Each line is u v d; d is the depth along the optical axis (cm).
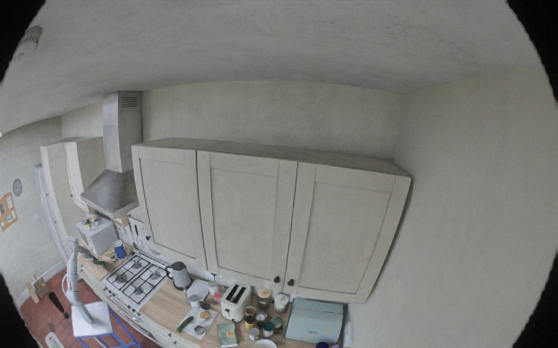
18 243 80.8
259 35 39.4
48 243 157.0
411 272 55.6
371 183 71.0
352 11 23.7
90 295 166.4
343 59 51.7
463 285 27.1
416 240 58.3
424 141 61.6
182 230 103.5
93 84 64.9
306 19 29.6
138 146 94.5
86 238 145.9
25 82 16.0
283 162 77.3
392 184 69.0
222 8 25.7
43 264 133.9
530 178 12.3
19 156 96.7
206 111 114.3
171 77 86.2
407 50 33.0
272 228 88.0
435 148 53.1
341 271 86.1
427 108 58.5
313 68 68.2
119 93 101.0
